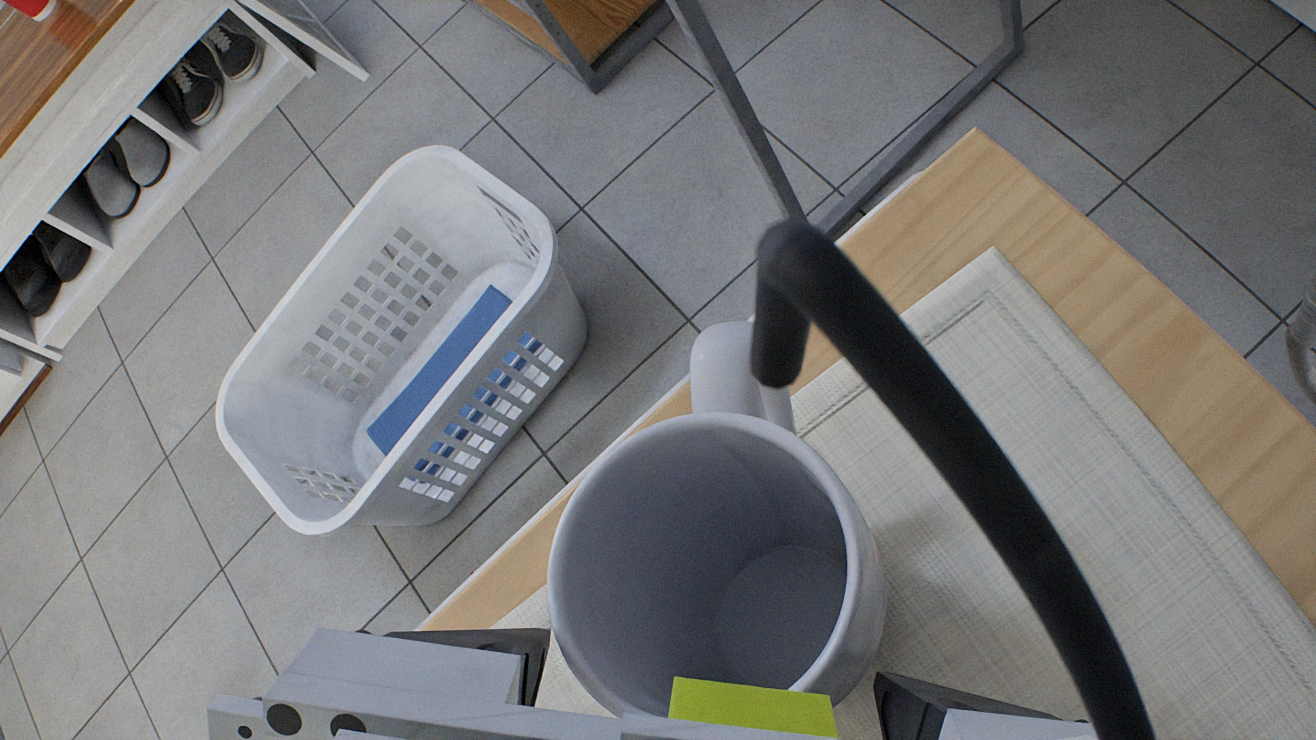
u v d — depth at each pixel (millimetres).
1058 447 328
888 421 349
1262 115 1310
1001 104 1451
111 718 1835
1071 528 322
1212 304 1295
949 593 332
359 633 199
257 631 1739
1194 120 1345
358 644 195
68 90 1650
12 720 1947
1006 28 1402
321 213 1880
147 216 1981
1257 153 1304
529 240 1497
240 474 1821
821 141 1541
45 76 1599
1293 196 1277
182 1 1668
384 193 1487
